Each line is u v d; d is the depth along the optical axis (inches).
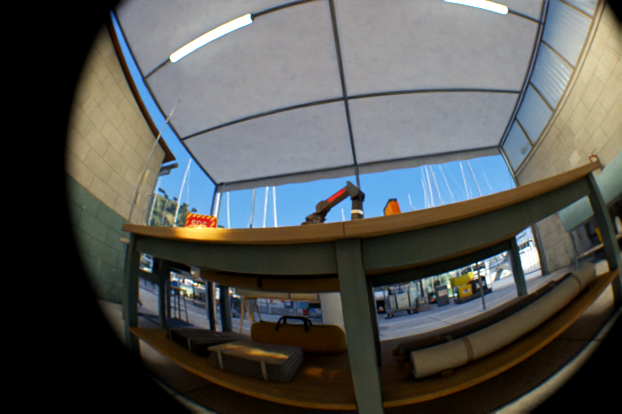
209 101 92.18
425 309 167.89
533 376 10.50
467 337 19.58
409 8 71.41
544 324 16.23
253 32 70.91
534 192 22.19
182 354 14.14
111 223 40.59
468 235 23.79
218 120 104.47
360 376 14.41
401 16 74.56
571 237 55.51
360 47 86.28
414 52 89.24
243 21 61.85
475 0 61.55
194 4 48.13
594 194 22.21
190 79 78.00
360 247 23.79
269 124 114.28
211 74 80.27
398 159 149.67
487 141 146.27
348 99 106.98
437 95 111.49
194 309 112.16
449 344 19.40
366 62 92.85
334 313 68.89
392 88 106.39
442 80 103.23
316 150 135.34
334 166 150.94
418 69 97.24
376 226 22.34
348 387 16.63
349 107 113.69
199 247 24.47
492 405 9.15
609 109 39.13
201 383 14.05
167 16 45.44
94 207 31.30
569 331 15.16
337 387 16.63
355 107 114.02
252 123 111.70
